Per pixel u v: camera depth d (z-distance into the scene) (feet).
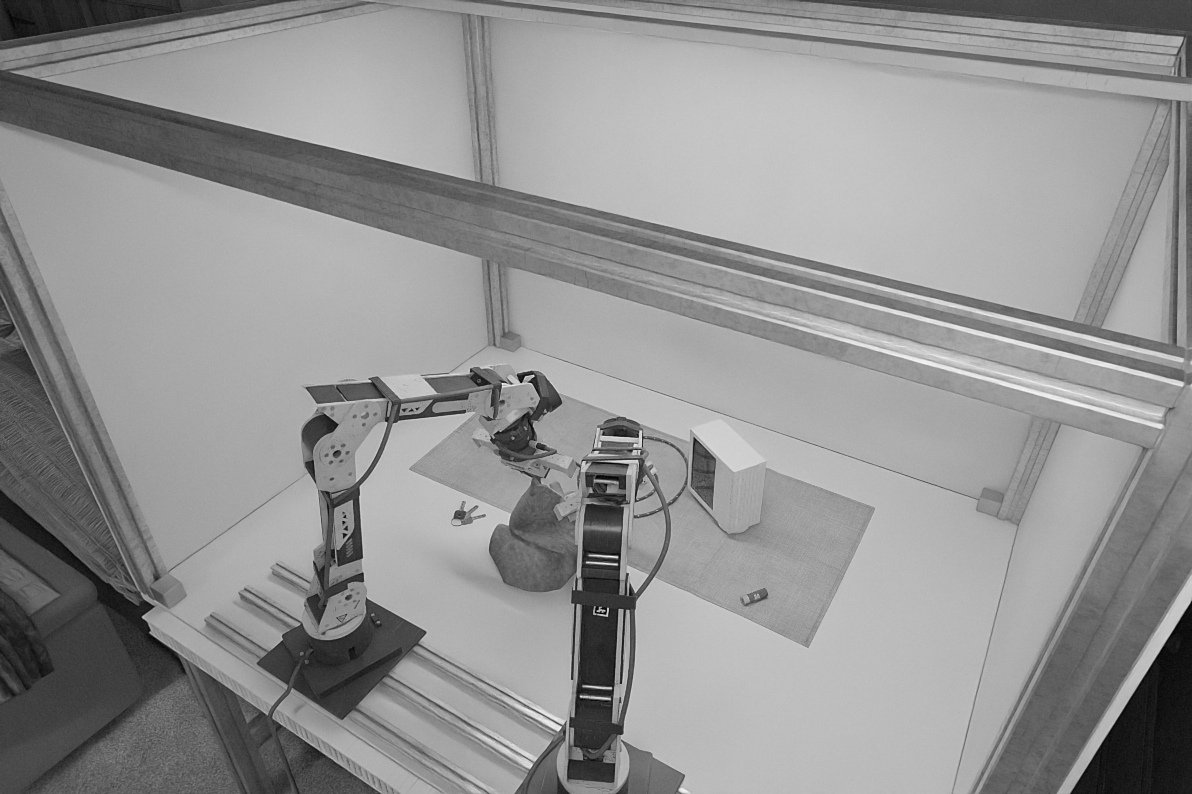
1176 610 1.409
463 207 1.832
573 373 6.553
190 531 4.791
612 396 6.283
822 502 5.277
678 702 4.040
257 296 4.697
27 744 5.791
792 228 5.075
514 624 4.437
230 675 4.164
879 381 5.276
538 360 6.715
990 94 4.146
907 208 4.644
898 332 1.428
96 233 3.796
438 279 6.075
